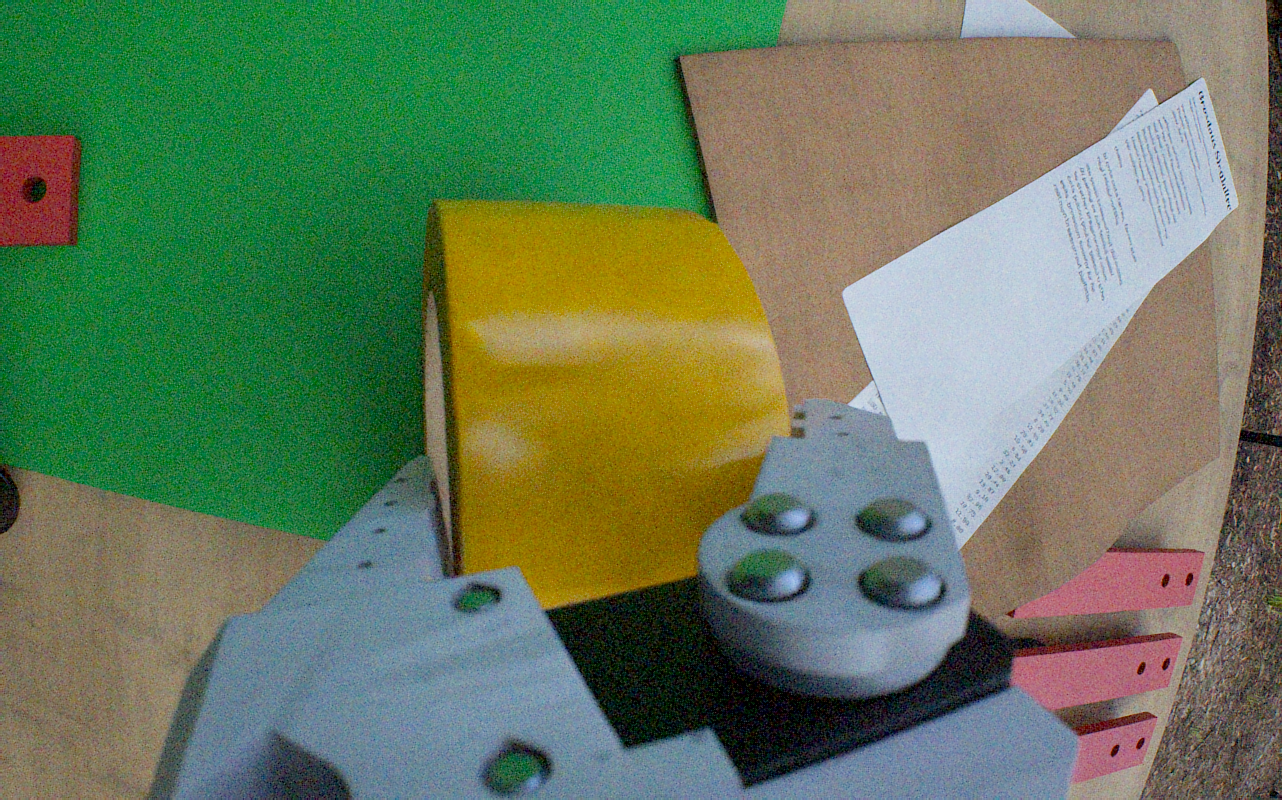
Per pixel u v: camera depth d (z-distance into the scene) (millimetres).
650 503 101
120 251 167
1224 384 325
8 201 148
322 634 56
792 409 235
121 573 180
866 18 231
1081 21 264
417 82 186
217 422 181
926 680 51
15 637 171
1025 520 259
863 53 224
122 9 158
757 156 216
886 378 243
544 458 97
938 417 251
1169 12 284
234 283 178
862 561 55
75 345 166
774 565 53
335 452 192
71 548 175
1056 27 259
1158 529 317
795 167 221
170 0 162
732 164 214
